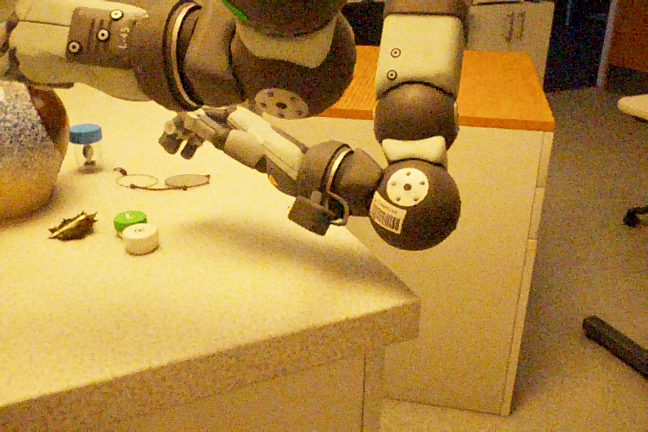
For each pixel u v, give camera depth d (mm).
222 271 511
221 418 458
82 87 1070
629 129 3875
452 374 1606
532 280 2241
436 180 452
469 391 1617
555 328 1977
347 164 480
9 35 372
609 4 9788
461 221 1430
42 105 577
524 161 1342
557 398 1686
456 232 1443
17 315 453
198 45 344
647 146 3583
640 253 2425
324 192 477
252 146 496
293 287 489
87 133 685
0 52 400
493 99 1455
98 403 397
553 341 1916
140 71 354
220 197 647
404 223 449
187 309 461
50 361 406
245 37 312
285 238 564
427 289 1521
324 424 503
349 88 1548
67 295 478
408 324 481
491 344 1545
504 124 1319
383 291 484
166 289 486
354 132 1399
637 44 4456
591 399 1682
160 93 358
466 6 491
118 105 967
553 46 6439
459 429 1583
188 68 340
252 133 502
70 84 421
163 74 348
